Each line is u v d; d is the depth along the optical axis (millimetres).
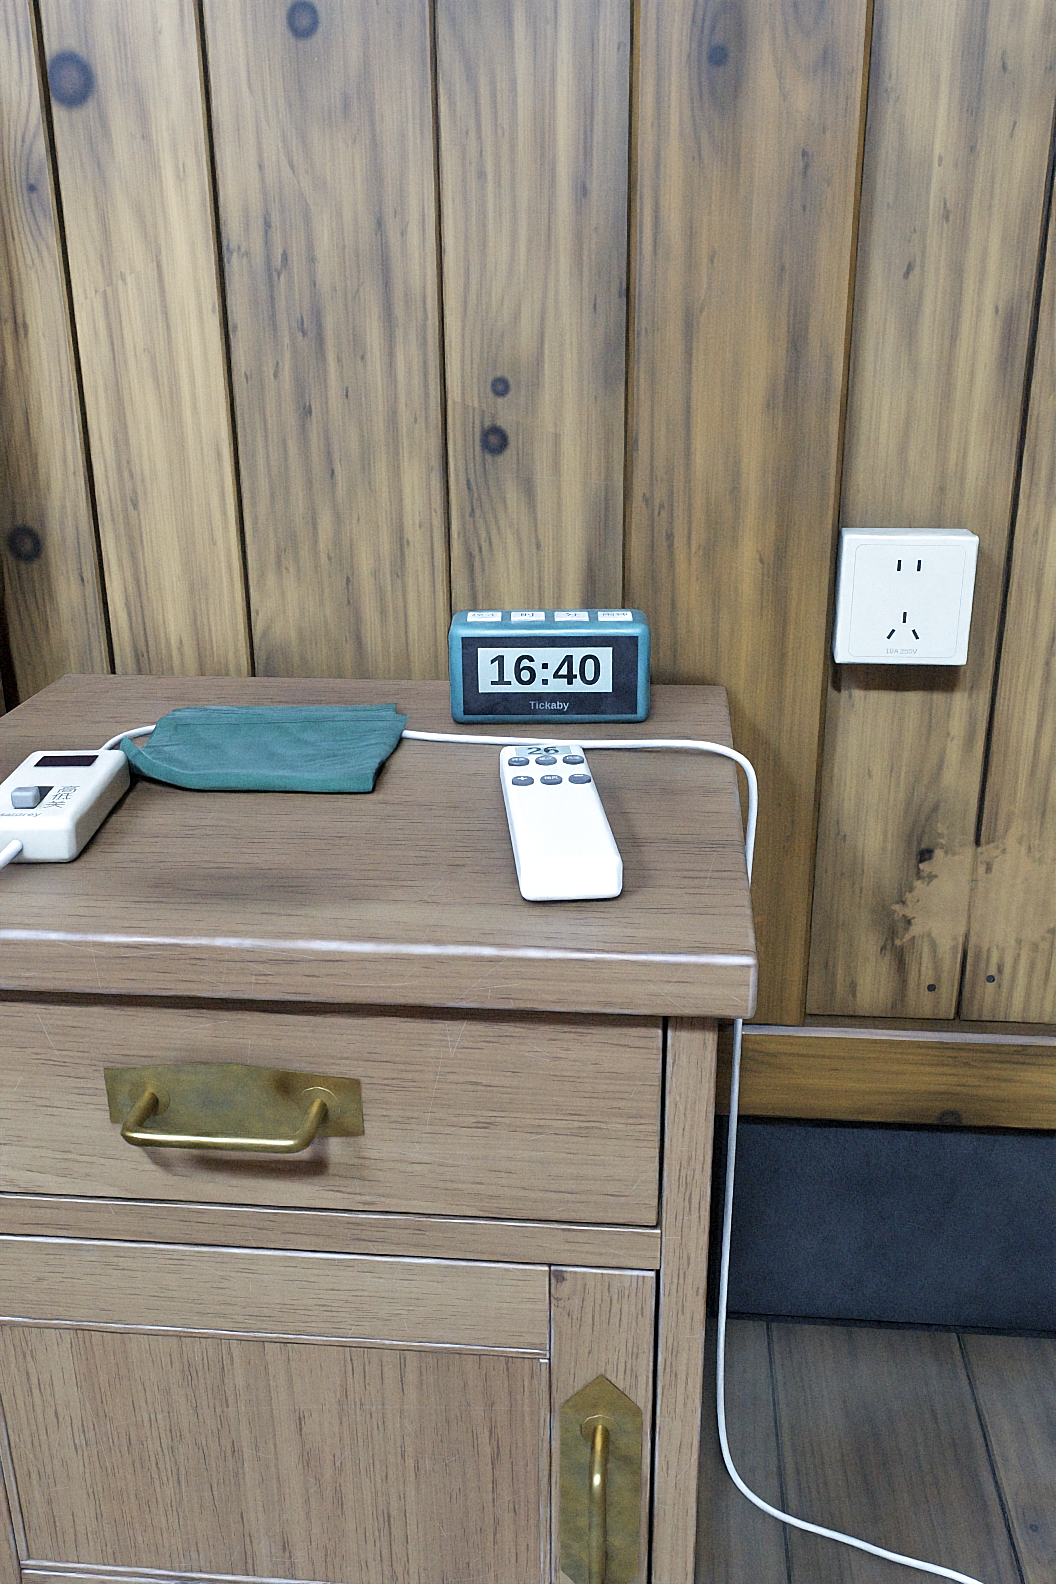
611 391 944
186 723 876
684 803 760
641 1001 601
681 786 785
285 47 890
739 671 980
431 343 945
